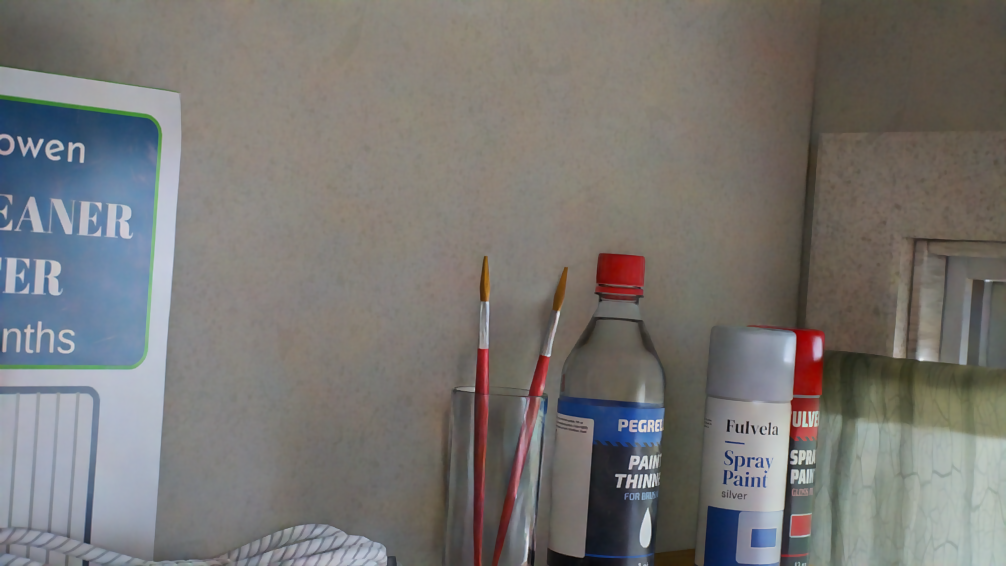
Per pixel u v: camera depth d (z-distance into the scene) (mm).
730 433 1146
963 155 1293
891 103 1368
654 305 1291
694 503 1342
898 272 1343
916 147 1325
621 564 1077
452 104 1125
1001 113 1291
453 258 1134
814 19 1422
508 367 1179
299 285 1041
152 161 881
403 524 1115
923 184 1322
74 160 847
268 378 1027
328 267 1056
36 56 902
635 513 1081
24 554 840
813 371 1226
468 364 1150
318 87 1042
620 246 1258
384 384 1096
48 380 844
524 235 1183
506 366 1177
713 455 1156
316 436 1057
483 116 1147
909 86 1355
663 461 1310
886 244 1351
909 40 1357
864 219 1363
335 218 1058
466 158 1137
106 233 863
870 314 1358
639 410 1078
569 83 1207
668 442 1313
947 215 1310
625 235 1261
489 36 1146
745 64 1356
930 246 1343
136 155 874
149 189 881
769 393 1143
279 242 1027
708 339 1342
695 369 1332
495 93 1154
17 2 893
